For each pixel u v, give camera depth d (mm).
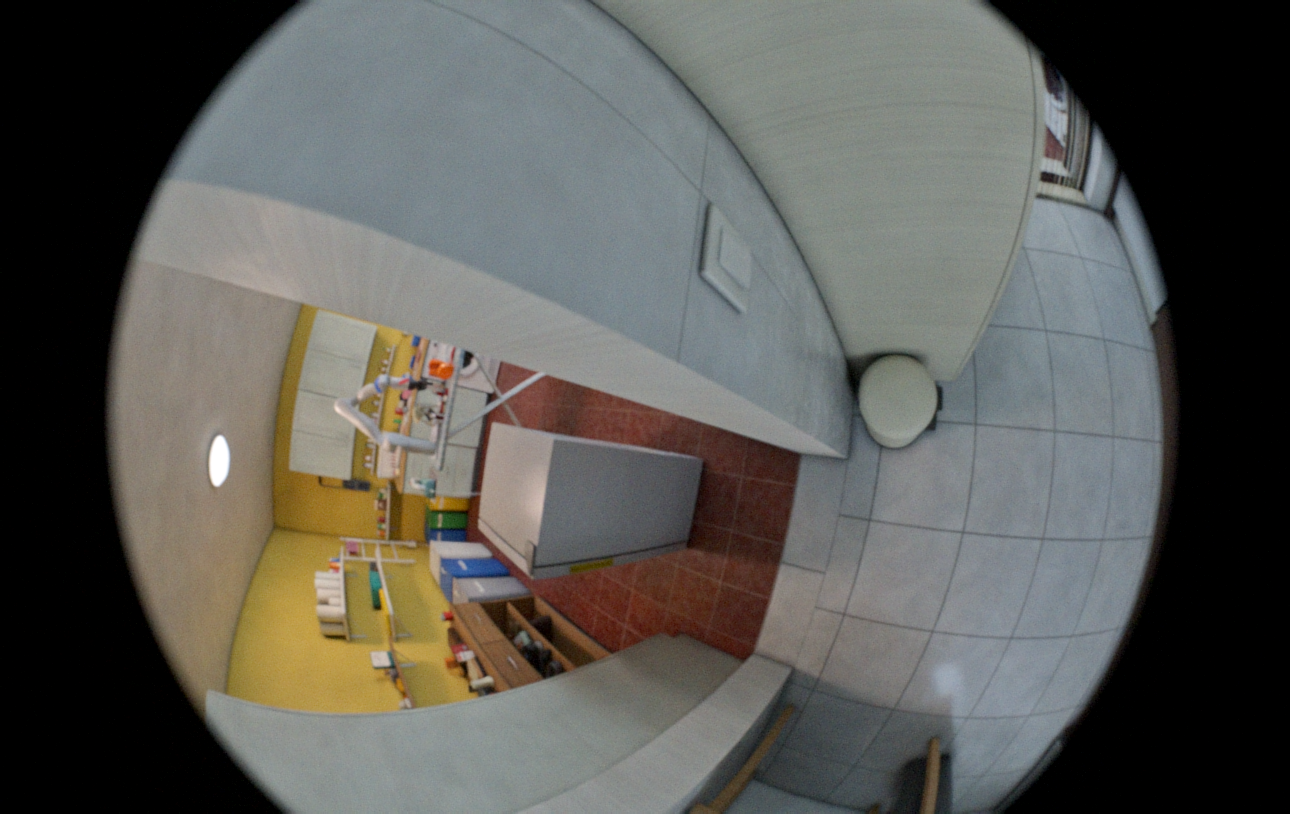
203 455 547
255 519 1296
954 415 849
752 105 236
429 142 92
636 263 198
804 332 501
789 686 1012
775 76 188
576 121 148
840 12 82
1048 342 544
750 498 1367
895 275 453
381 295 159
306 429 2029
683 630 1426
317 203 64
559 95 135
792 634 1088
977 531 704
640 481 1222
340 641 1146
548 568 931
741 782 558
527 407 2793
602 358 259
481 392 3266
